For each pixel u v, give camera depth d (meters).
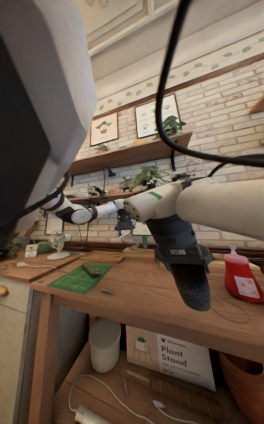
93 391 0.449
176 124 0.589
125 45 0.908
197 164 0.768
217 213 0.091
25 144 0.071
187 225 0.194
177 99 0.918
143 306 0.302
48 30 0.053
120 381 0.475
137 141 0.753
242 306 0.293
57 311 0.447
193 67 0.931
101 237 0.894
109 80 1.122
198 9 0.760
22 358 0.424
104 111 1.174
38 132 0.077
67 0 0.073
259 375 0.366
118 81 1.122
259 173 0.645
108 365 0.511
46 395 0.377
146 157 0.828
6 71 0.055
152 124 0.940
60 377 0.550
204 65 0.902
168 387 0.435
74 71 0.075
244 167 0.677
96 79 1.120
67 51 0.067
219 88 0.822
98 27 0.816
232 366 0.395
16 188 0.073
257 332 0.226
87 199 0.799
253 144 0.683
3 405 0.411
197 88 0.880
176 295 0.342
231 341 0.259
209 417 0.383
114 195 0.703
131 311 0.303
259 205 0.069
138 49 0.931
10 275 0.508
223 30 0.838
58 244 0.773
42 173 0.096
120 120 1.077
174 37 0.053
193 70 0.926
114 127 1.072
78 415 0.386
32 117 0.071
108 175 0.905
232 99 0.777
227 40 0.860
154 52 0.950
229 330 0.236
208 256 0.218
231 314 0.270
